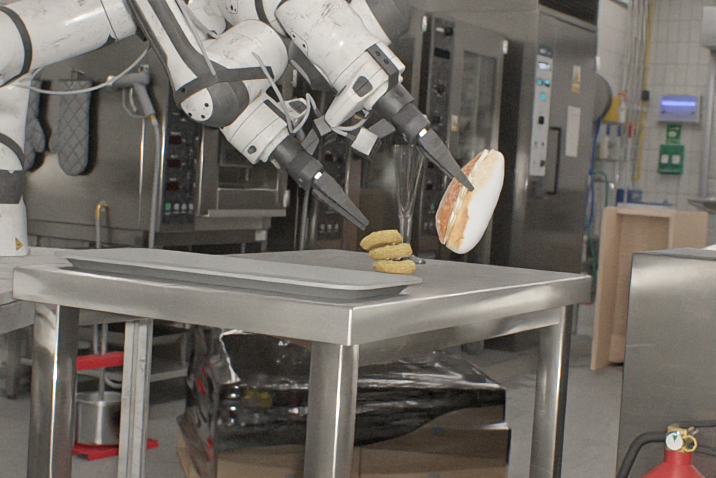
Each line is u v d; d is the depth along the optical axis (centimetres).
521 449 473.5
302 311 136.6
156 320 493.8
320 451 138.2
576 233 804.8
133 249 172.1
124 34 210.4
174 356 524.5
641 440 191.2
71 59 485.9
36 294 154.9
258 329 139.3
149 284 146.5
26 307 166.7
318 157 549.2
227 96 167.7
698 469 196.5
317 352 138.1
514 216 728.9
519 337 734.5
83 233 485.7
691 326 196.5
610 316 700.5
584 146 804.2
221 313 141.7
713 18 1165.9
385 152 627.6
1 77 203.0
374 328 138.3
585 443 491.6
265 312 138.9
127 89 473.2
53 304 156.2
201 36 204.3
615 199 1190.1
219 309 141.8
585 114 800.7
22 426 459.6
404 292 153.6
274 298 138.5
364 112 171.0
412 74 617.8
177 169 474.3
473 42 675.1
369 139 162.6
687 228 688.0
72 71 479.6
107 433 424.3
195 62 167.1
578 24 776.1
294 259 194.8
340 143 563.8
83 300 151.3
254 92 172.5
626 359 201.6
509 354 723.1
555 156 760.7
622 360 702.3
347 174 571.0
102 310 149.9
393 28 175.0
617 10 1149.1
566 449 478.5
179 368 506.4
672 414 198.3
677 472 186.6
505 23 728.8
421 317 148.2
